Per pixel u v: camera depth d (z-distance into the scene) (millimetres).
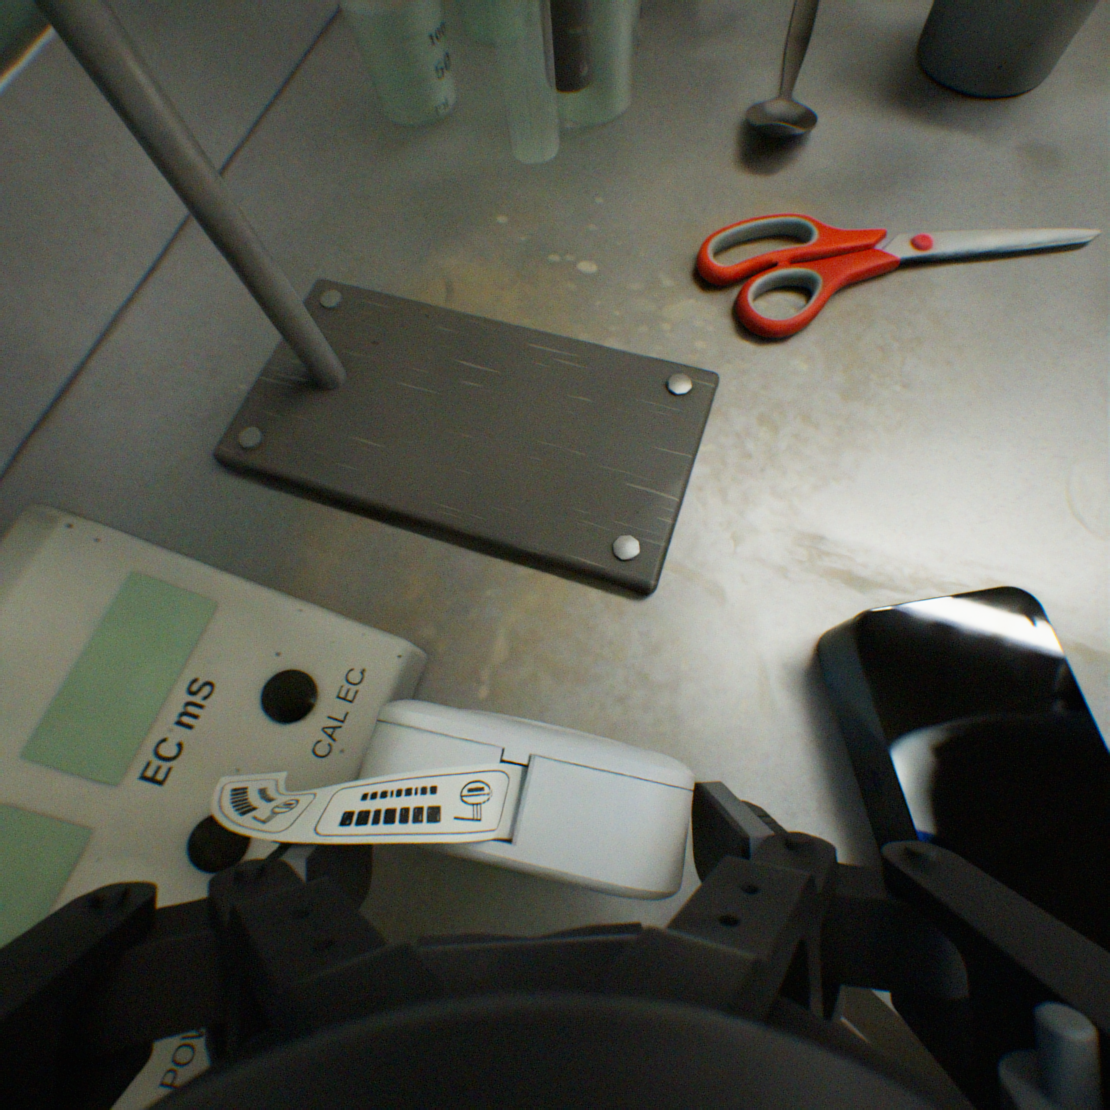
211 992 90
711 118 376
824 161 358
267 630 221
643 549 265
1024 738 208
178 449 311
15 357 301
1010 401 294
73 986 75
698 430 285
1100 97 363
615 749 125
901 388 300
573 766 122
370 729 225
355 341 314
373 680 228
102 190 318
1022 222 333
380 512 287
